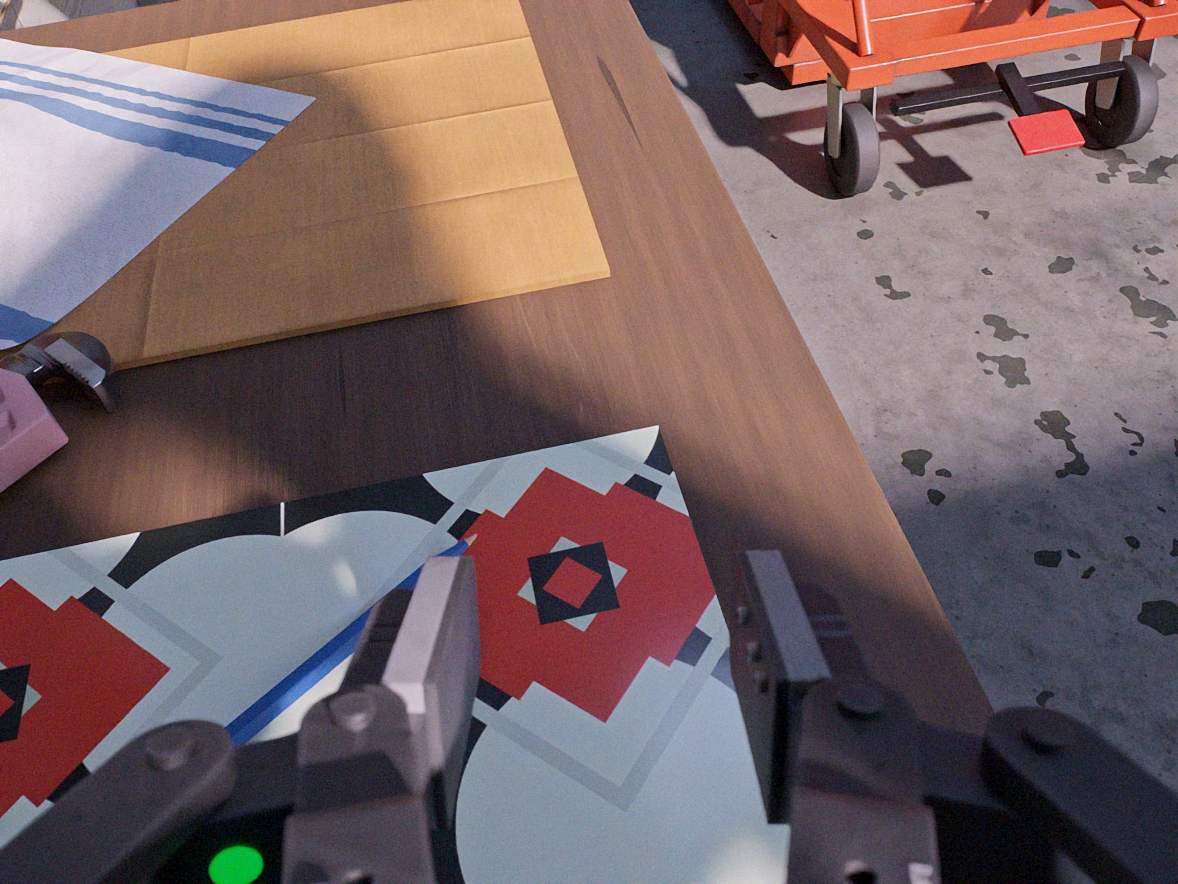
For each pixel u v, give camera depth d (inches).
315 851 3.10
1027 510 47.37
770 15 69.08
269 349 16.24
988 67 73.50
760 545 13.03
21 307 17.09
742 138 69.64
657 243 17.30
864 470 13.72
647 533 13.22
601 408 14.84
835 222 62.74
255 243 17.86
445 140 19.62
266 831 3.90
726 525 13.28
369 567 13.18
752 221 63.41
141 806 3.60
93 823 3.52
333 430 14.94
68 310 16.91
